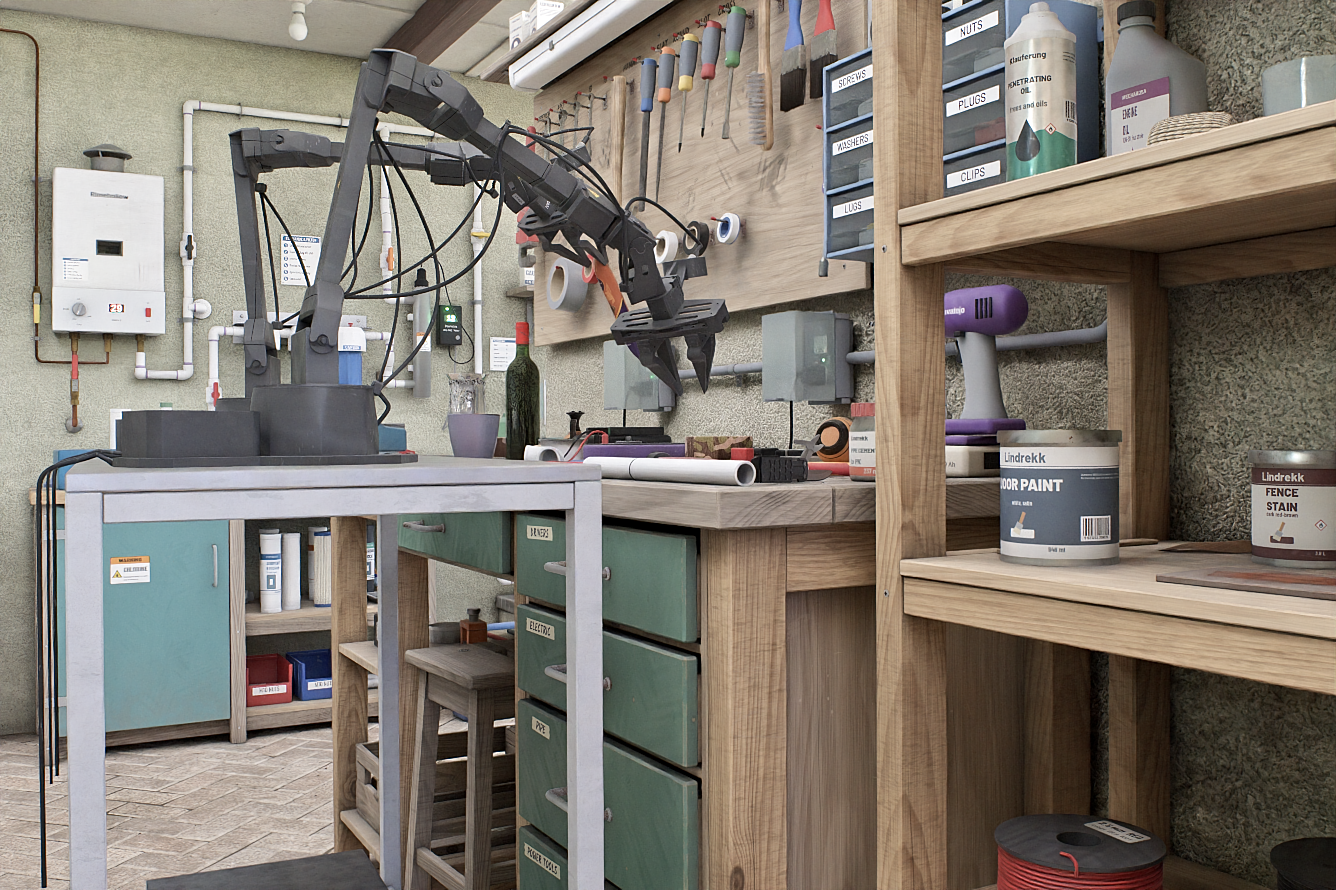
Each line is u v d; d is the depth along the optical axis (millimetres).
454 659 2107
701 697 1239
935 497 1186
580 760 1148
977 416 1429
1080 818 1194
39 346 3873
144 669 3584
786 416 2045
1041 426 1539
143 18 3940
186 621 3643
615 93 2420
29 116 3859
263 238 4220
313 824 2934
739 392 2175
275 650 4236
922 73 1180
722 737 1203
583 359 2758
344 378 4241
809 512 1201
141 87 4025
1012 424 1419
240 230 1637
